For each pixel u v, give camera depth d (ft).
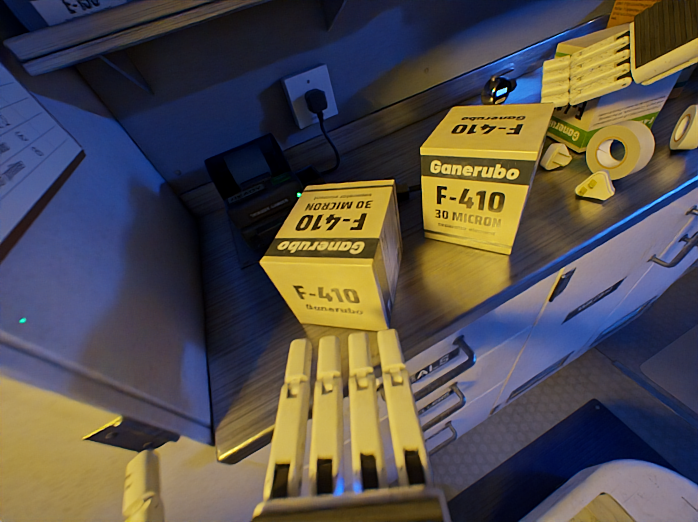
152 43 1.338
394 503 0.338
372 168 1.862
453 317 0.986
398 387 0.490
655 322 3.525
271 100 1.691
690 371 3.098
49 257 0.651
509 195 0.939
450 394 1.691
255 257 1.472
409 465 0.396
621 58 1.069
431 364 1.229
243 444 0.858
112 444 0.679
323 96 1.616
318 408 0.477
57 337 0.574
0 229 0.520
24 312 0.536
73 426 0.597
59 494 0.713
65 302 0.633
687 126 1.230
